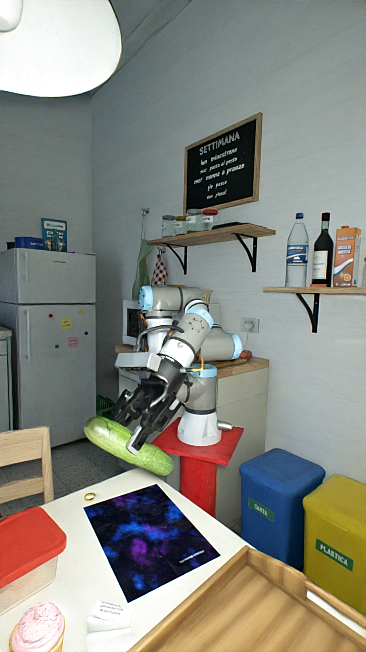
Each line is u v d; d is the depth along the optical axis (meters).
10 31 0.517
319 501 1.195
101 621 0.417
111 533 0.595
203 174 1.924
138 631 0.426
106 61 0.516
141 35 2.286
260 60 1.618
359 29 1.278
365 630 0.434
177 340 0.613
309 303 1.490
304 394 1.531
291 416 1.588
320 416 1.478
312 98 1.432
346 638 0.416
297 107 1.486
